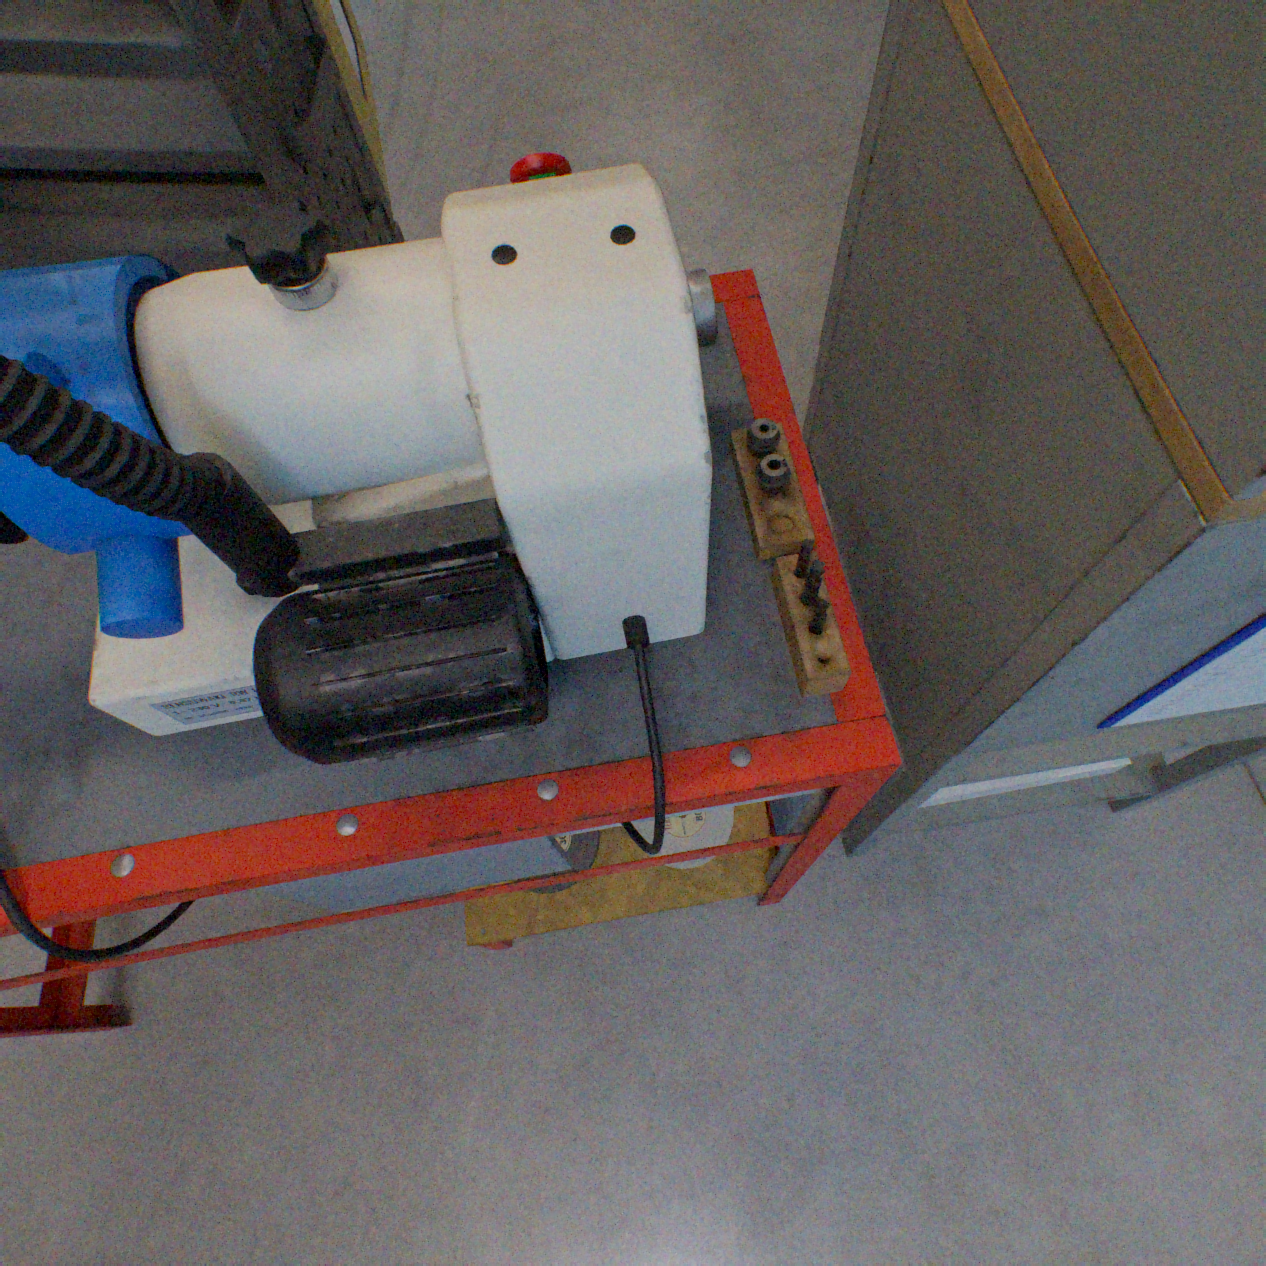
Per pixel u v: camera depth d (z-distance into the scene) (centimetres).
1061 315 49.6
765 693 57.0
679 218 191.6
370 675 41.6
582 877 75.4
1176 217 39.5
